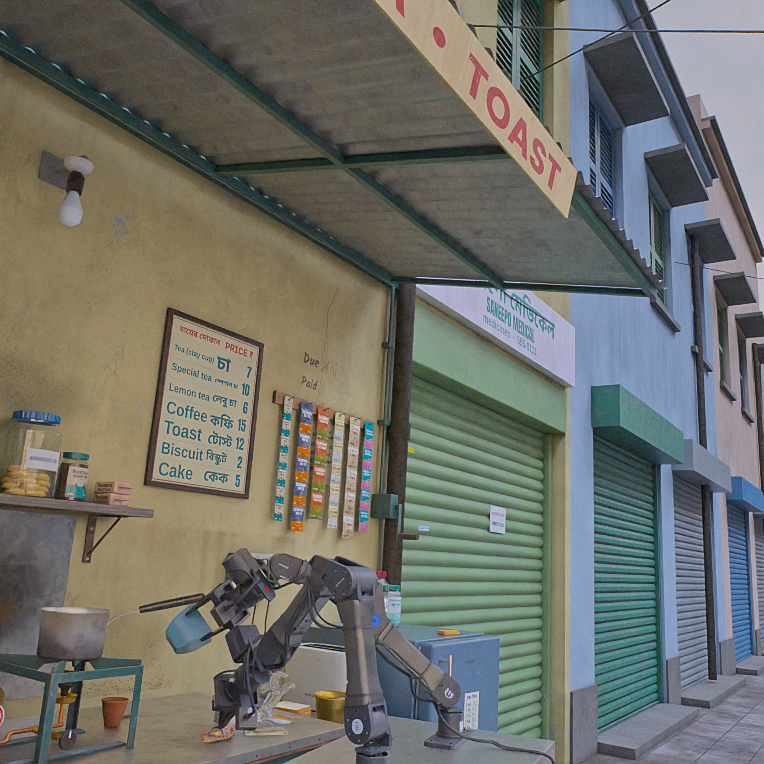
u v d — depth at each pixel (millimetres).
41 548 1874
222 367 2449
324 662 2255
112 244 2136
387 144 1970
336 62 1606
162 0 1515
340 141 1994
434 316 3685
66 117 2042
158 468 2197
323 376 2912
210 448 2376
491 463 4430
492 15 4668
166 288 2289
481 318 3996
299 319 2817
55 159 1996
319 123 1928
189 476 2293
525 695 4583
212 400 2400
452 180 2106
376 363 3234
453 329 3844
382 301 3316
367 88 1691
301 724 1854
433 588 3740
